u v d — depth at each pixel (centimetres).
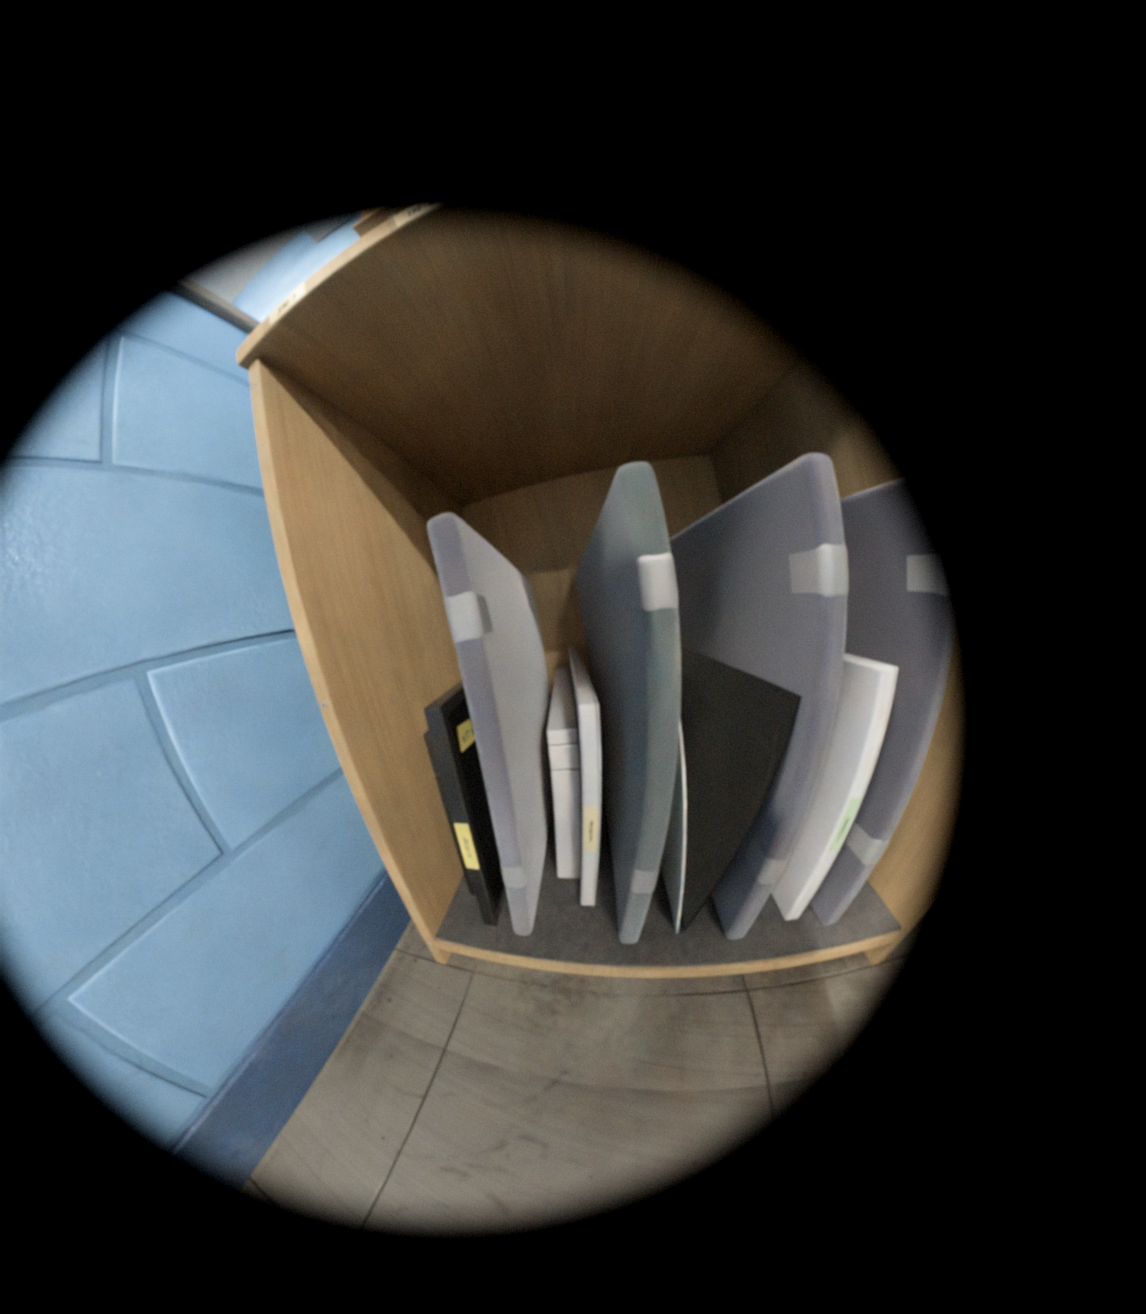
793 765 14.6
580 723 25.6
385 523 33.4
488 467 47.3
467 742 29.7
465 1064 22.7
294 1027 21.8
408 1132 15.2
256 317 51.1
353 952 33.3
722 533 19.4
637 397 25.4
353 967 32.6
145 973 12.2
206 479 19.8
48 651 9.8
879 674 9.6
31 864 7.5
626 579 18.0
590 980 29.5
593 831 29.1
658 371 19.3
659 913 28.5
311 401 20.0
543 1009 27.6
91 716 12.9
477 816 30.9
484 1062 22.6
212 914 19.2
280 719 29.9
